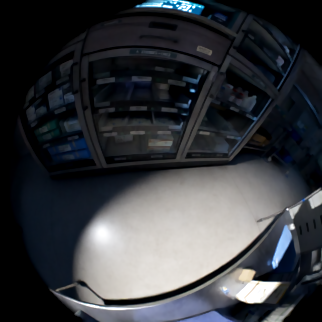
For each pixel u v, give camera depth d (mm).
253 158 1748
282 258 367
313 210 686
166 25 111
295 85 1025
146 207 788
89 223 560
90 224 560
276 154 1860
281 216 577
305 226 748
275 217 1115
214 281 278
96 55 130
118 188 795
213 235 801
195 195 974
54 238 321
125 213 709
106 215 648
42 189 435
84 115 344
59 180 591
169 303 191
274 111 822
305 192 2268
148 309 153
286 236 477
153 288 447
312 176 3017
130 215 714
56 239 330
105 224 610
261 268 328
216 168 1259
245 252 759
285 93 1051
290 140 3199
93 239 511
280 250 403
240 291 243
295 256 382
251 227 934
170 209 836
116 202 729
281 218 565
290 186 1831
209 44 218
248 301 163
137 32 112
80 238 464
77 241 438
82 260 373
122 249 557
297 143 1462
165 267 571
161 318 131
